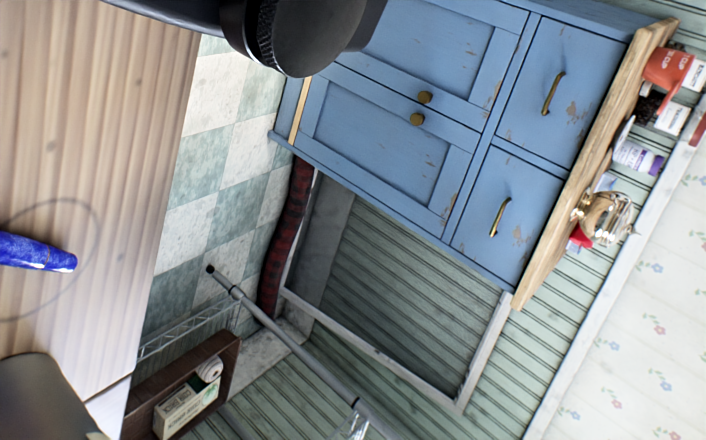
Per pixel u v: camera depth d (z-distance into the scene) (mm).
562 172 1192
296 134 1677
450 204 1367
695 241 1396
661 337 1463
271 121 1740
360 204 1934
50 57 217
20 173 227
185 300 1781
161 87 266
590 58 1135
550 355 1646
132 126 262
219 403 1733
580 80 1151
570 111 1169
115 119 253
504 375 1744
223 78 1497
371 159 1514
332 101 1582
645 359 1492
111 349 316
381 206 1497
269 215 1957
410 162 1437
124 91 250
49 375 264
